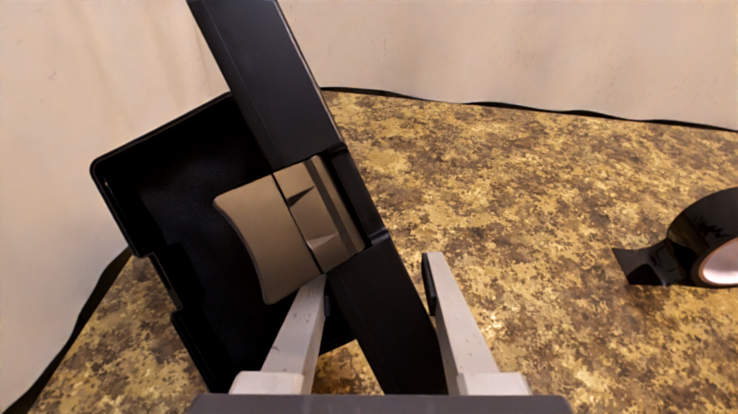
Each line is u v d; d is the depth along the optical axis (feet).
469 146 1.817
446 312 0.400
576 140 1.911
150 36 1.261
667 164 1.814
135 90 1.281
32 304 0.930
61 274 1.037
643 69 1.916
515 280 1.286
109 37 1.145
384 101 2.065
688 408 1.020
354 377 1.030
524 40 1.897
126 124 1.252
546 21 1.821
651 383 1.063
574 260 1.363
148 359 1.030
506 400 0.240
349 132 1.840
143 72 1.278
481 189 1.604
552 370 1.075
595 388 1.046
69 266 1.063
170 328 1.095
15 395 0.930
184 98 1.570
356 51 2.010
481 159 1.751
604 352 1.122
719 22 1.762
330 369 1.042
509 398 0.242
